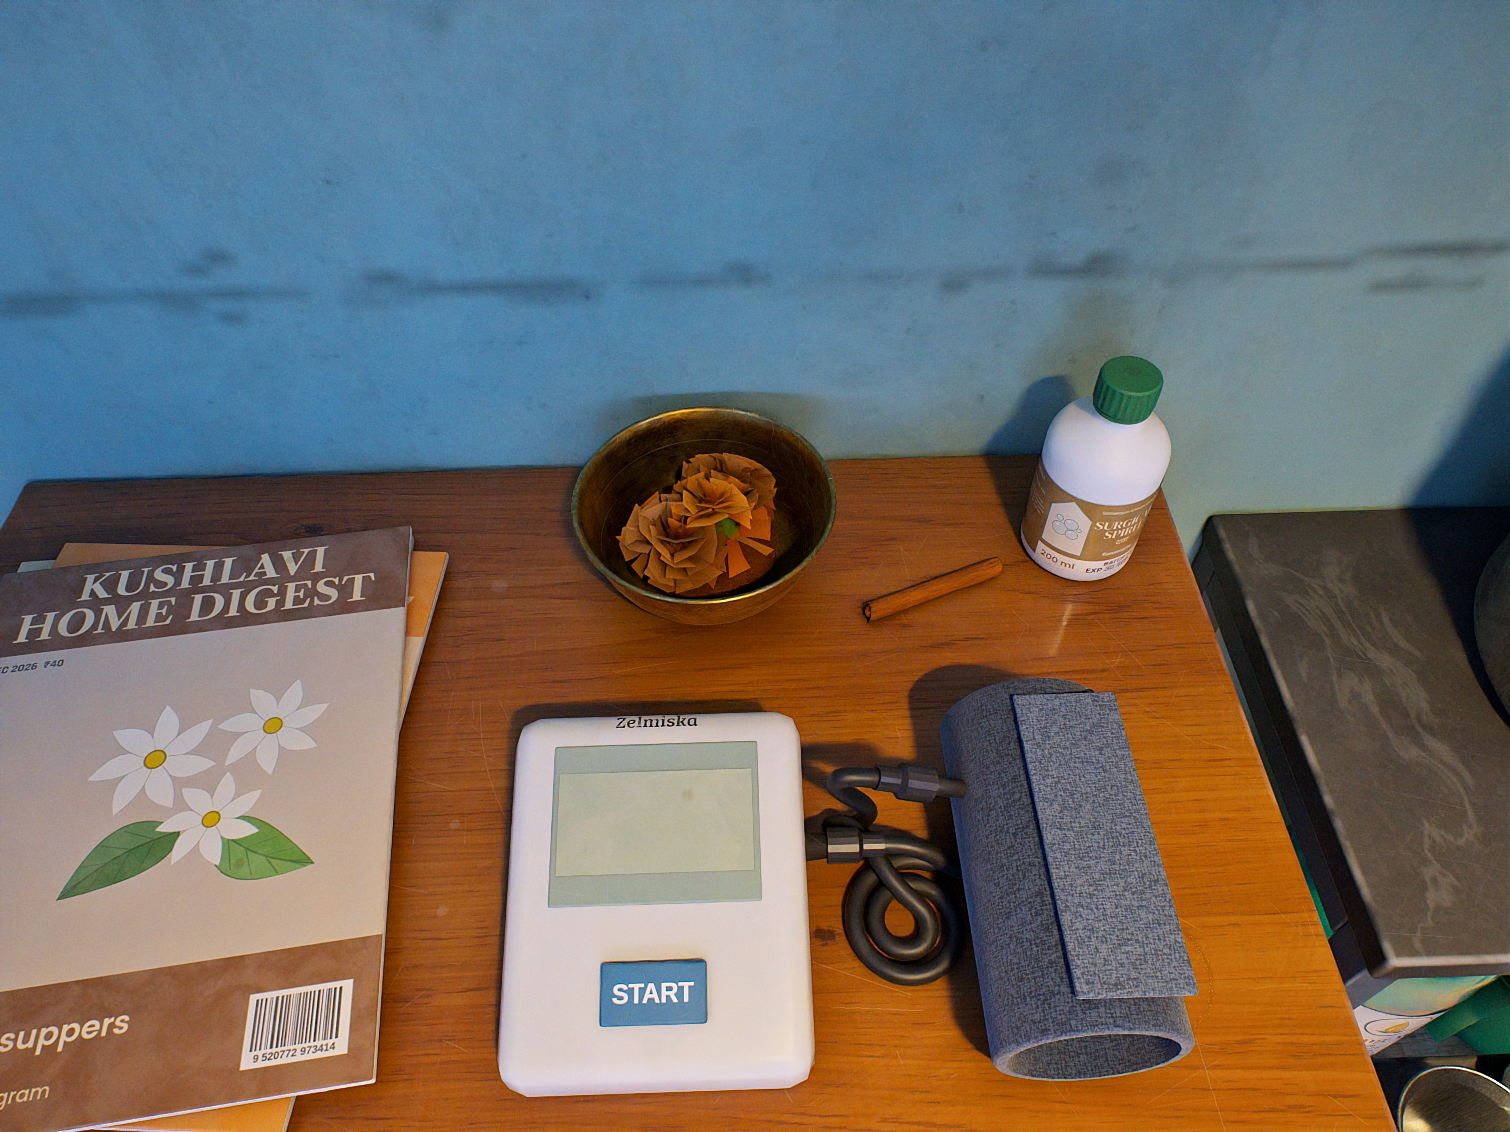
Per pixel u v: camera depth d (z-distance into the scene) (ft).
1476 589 2.024
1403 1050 3.049
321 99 1.473
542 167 1.563
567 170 1.568
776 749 1.434
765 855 1.378
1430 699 1.919
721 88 1.478
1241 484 2.152
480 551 1.907
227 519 1.961
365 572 1.817
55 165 1.538
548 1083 1.283
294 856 1.497
